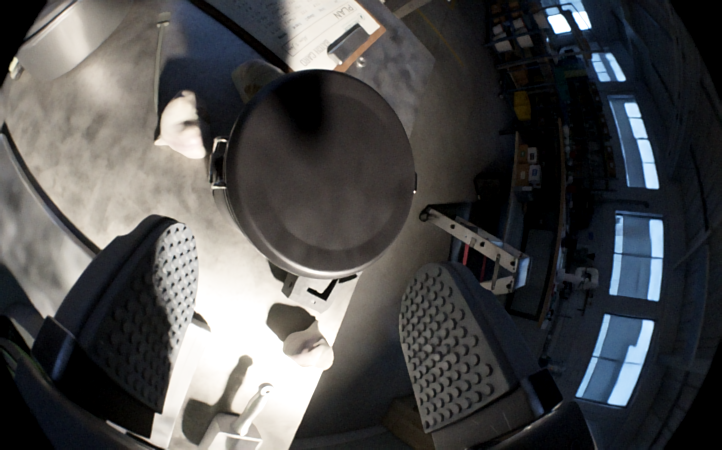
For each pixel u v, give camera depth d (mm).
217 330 224
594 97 2998
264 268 258
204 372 209
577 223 3187
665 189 1611
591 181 2945
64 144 95
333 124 106
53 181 90
